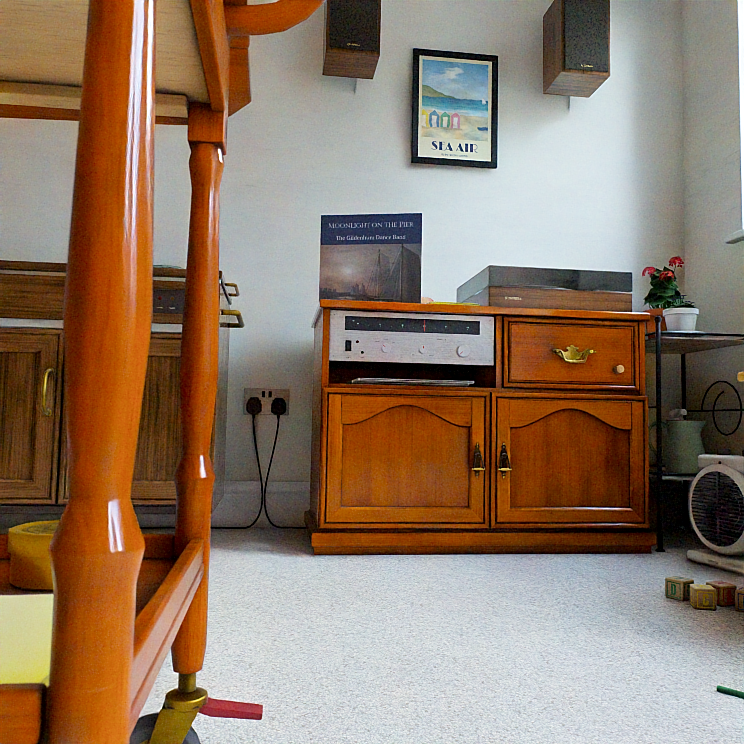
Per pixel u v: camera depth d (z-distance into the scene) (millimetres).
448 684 925
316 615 1239
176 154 2289
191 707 615
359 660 1011
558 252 2441
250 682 918
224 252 2287
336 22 2170
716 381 2302
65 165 2240
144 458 1740
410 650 1059
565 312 1919
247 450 2252
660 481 1954
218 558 1726
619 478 1905
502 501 1850
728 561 1682
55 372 1720
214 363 647
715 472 1762
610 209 2479
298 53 2368
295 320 2303
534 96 2471
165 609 404
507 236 2421
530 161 2451
